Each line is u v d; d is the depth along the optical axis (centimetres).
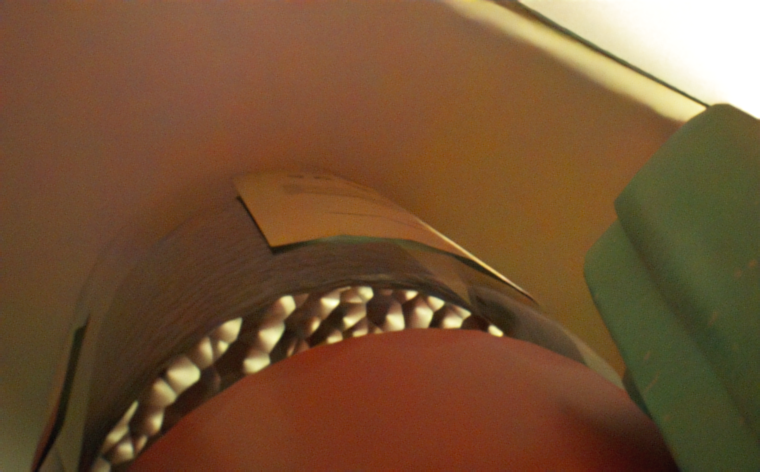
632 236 5.6
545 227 15.7
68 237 14.3
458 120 15.4
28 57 14.2
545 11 14.5
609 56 14.8
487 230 15.5
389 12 15.1
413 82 15.2
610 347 16.0
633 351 5.2
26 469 14.3
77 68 14.3
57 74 14.2
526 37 15.6
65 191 14.3
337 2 15.0
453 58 15.4
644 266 5.5
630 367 5.1
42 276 14.3
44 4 14.2
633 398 5.1
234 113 14.7
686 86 14.9
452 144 15.4
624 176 16.0
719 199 5.2
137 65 14.4
